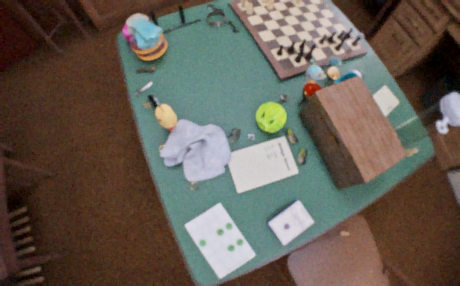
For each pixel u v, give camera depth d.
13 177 1.179
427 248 1.085
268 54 0.618
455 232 1.107
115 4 1.386
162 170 0.522
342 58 0.625
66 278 1.006
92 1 1.269
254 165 0.524
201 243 0.471
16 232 1.009
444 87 1.163
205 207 0.498
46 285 0.977
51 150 1.250
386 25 1.284
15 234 1.004
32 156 1.232
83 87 1.400
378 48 1.456
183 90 0.590
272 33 0.646
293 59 0.615
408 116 0.586
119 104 1.358
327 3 0.732
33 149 1.248
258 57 0.630
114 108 1.348
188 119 0.564
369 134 0.428
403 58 1.275
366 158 0.411
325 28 0.665
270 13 0.677
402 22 1.147
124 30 0.592
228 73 0.610
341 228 0.721
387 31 1.303
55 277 1.000
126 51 0.634
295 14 0.680
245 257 0.463
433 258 1.060
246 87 0.596
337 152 0.459
